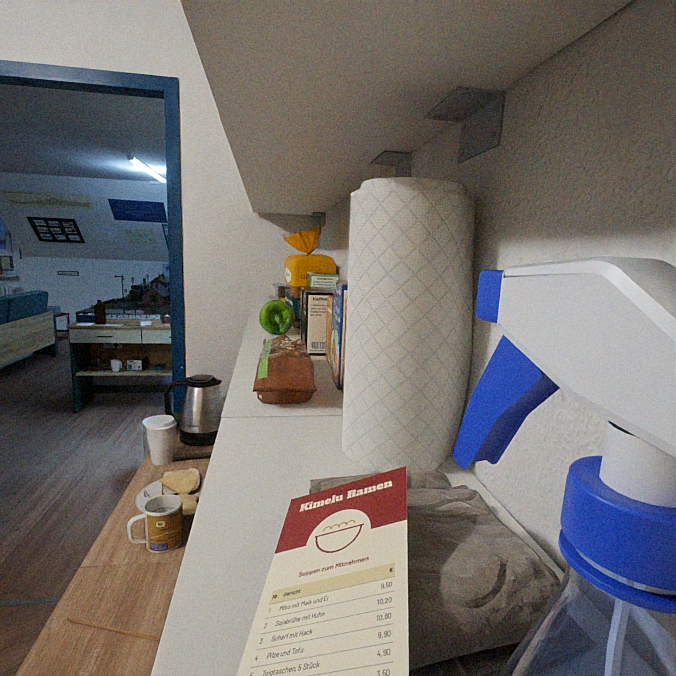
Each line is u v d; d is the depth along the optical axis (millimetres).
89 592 855
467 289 410
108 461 3085
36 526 2346
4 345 4679
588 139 273
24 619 1764
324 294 842
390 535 221
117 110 3049
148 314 4239
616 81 252
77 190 6314
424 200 359
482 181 407
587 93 274
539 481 318
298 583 221
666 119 220
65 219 6693
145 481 1269
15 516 2424
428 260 369
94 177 6112
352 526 240
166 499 1030
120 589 866
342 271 1157
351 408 421
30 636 1689
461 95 373
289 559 239
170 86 1486
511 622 199
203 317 1655
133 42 1453
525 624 200
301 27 279
